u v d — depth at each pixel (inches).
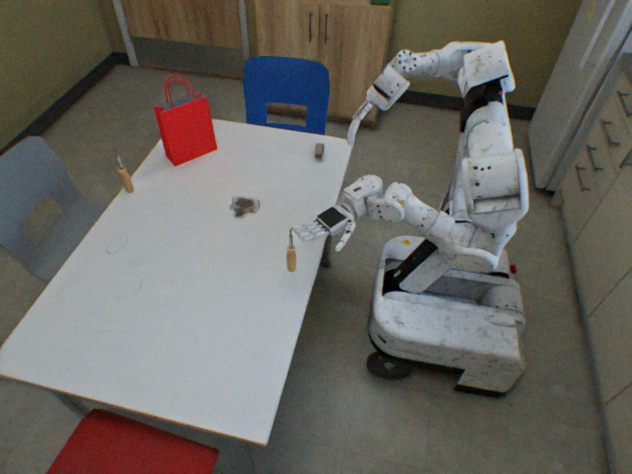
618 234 71.42
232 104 129.92
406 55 58.51
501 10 108.27
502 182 40.51
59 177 70.18
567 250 94.47
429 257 62.03
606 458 66.96
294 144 70.06
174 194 62.10
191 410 42.31
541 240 96.26
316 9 101.94
